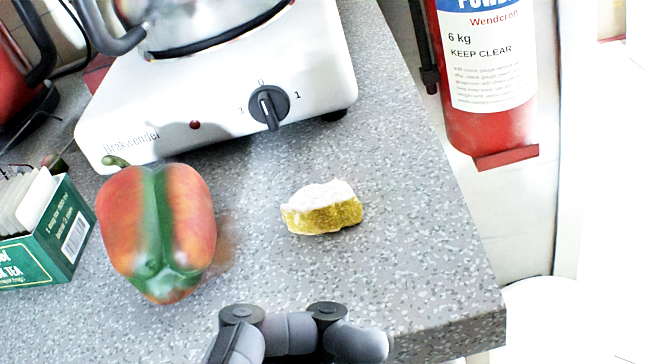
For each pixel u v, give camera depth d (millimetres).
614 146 1535
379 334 126
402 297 270
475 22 606
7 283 359
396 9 763
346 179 359
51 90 640
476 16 600
